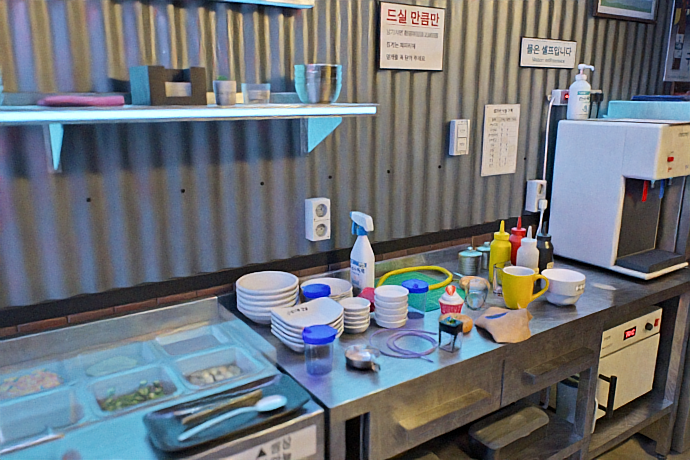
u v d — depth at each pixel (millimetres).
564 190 2162
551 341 1476
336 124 1457
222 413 1047
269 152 1576
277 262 1645
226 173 1513
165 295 1473
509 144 2106
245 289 1423
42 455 935
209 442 970
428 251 1975
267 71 1525
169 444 949
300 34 1546
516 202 2217
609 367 1973
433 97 1873
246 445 986
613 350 1973
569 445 1676
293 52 1556
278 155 1585
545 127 2229
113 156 1335
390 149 1801
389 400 1166
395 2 1688
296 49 1556
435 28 1793
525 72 2097
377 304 1445
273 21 1499
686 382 2184
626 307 1759
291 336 1274
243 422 1020
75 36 1240
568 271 1654
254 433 997
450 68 1890
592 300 1643
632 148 1918
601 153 2015
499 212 2182
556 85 2216
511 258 1827
